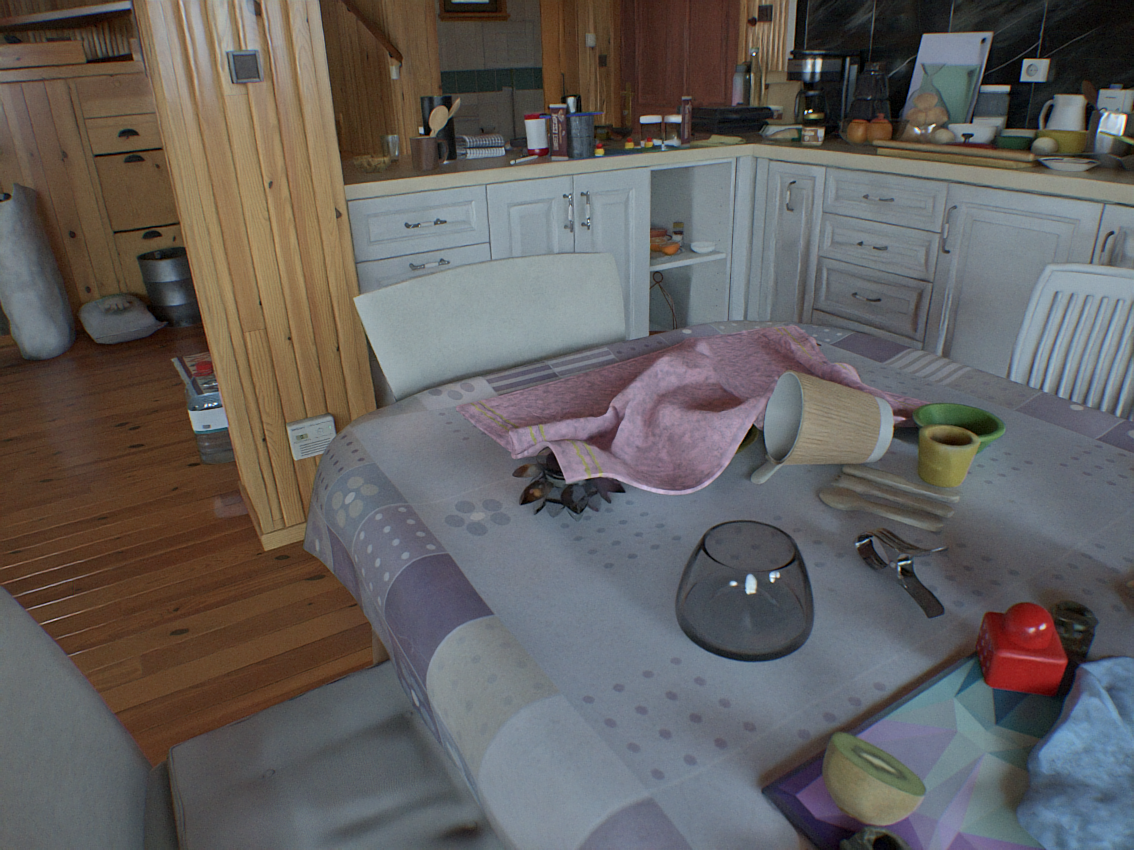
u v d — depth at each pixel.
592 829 0.437
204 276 1.741
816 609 0.618
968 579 0.645
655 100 4.094
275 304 1.852
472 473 0.849
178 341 3.772
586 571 0.678
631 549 0.706
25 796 0.575
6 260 3.368
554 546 0.715
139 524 2.199
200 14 1.554
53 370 3.457
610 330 1.353
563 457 0.753
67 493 2.381
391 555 0.702
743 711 0.523
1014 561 0.664
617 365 1.125
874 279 2.407
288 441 1.995
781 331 1.237
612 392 1.035
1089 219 1.804
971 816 0.434
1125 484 0.775
